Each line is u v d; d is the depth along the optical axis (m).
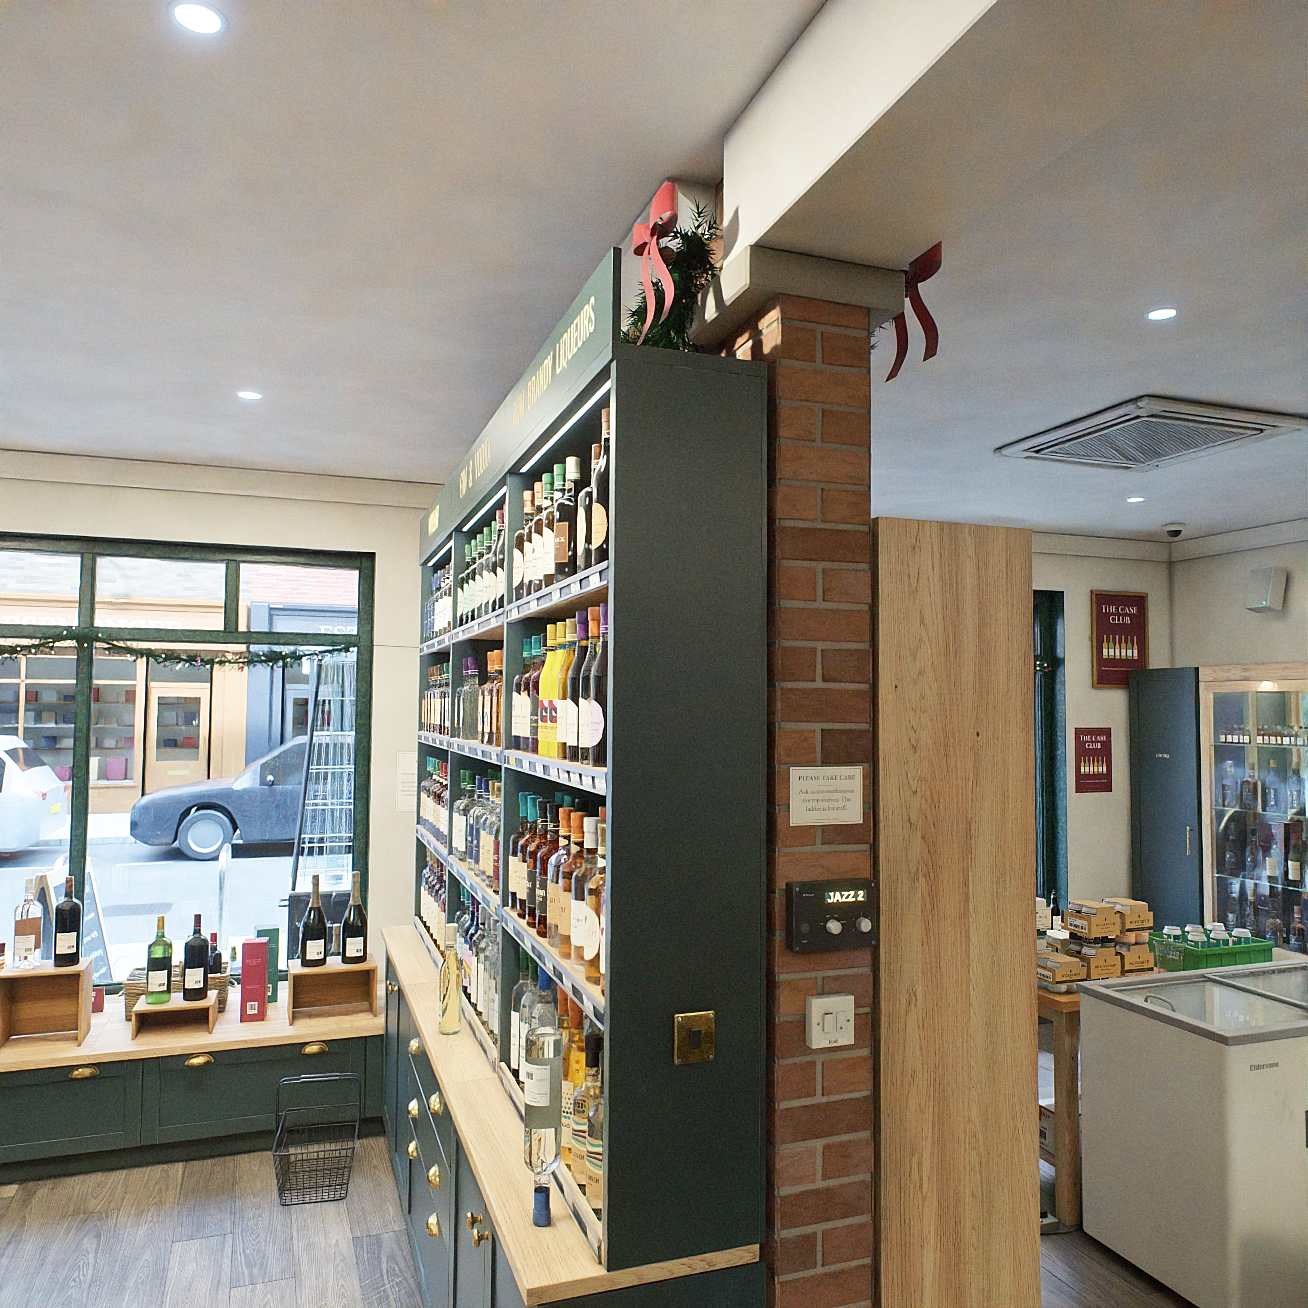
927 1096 1.920
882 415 3.877
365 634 5.203
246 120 1.948
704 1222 1.755
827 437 1.907
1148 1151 3.244
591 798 2.684
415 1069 3.244
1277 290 2.699
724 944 1.792
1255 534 6.205
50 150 2.059
